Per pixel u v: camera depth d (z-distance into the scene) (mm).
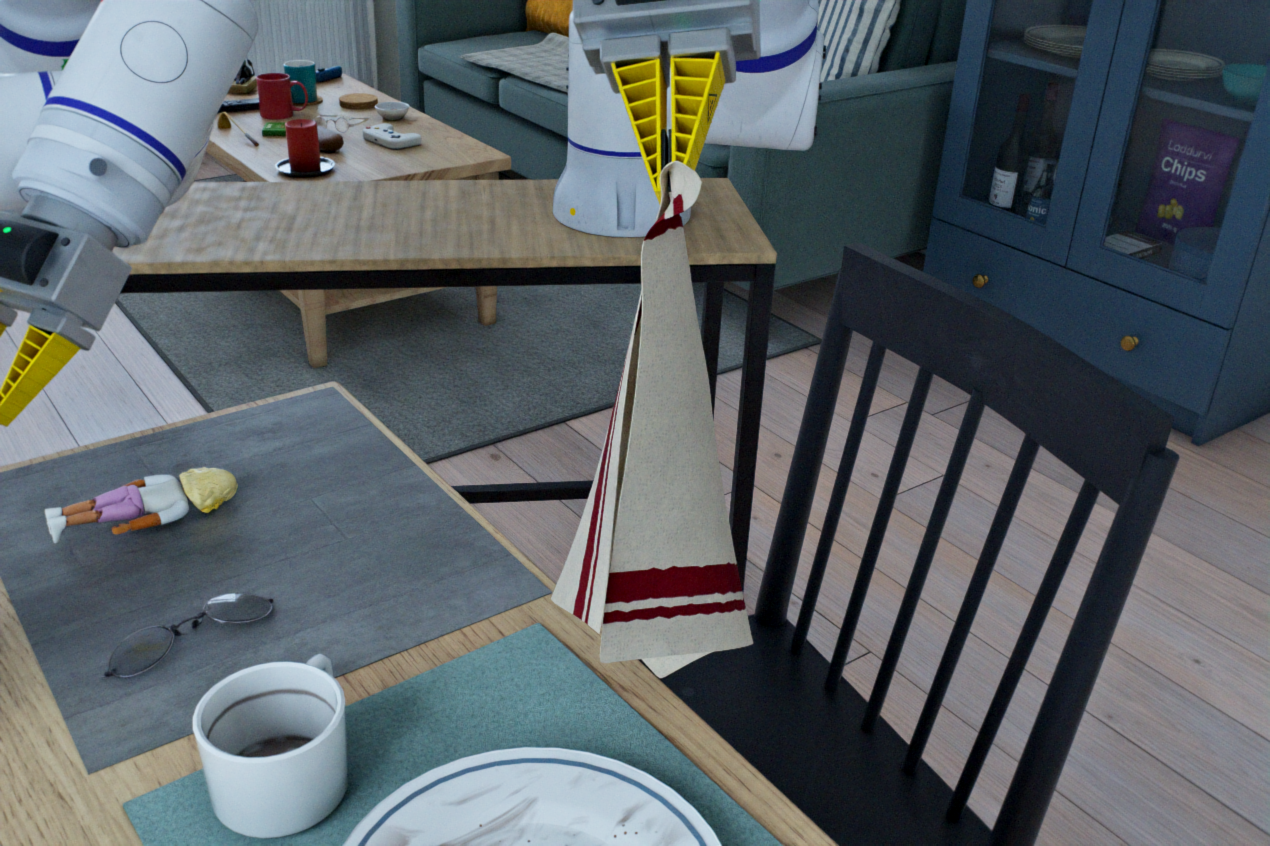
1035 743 974
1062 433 941
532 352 2918
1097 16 2537
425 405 2668
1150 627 2071
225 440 1035
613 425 613
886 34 3032
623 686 781
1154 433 855
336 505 952
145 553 889
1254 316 2525
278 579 866
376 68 4346
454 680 776
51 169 800
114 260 827
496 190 1842
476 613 840
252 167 2710
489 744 728
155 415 2602
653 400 591
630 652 614
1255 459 2589
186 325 2989
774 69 1520
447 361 2861
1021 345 972
